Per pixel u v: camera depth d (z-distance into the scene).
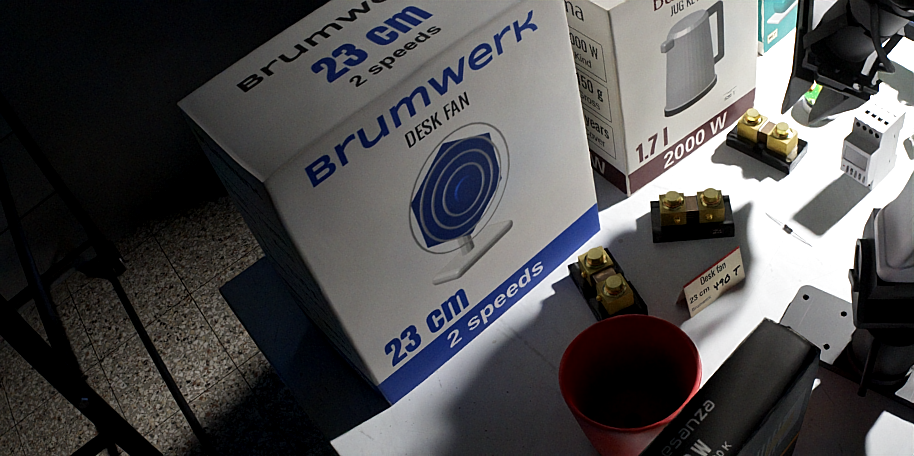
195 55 2.046
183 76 2.056
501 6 0.583
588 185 0.759
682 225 0.774
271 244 0.645
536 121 0.662
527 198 0.705
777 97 0.882
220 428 1.679
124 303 1.691
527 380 0.718
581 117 0.701
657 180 0.840
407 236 0.629
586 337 0.626
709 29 0.751
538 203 0.720
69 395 0.760
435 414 0.716
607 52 0.704
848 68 0.658
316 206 0.555
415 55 0.565
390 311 0.661
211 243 2.078
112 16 1.837
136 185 2.135
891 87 0.852
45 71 1.795
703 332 0.706
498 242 0.709
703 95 0.805
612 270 0.738
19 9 1.668
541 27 0.611
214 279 1.986
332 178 0.552
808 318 0.675
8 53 1.706
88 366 1.887
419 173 0.604
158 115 2.069
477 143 0.629
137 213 2.182
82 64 1.852
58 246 2.065
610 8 0.665
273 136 0.541
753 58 0.821
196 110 0.588
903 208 0.491
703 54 0.767
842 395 0.628
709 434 0.451
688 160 0.849
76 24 1.786
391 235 0.617
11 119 1.682
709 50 0.769
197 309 1.931
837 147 0.811
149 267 2.075
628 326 0.630
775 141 0.799
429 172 0.610
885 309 0.585
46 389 1.867
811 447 0.606
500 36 0.588
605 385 0.669
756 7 0.775
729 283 0.726
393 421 0.721
